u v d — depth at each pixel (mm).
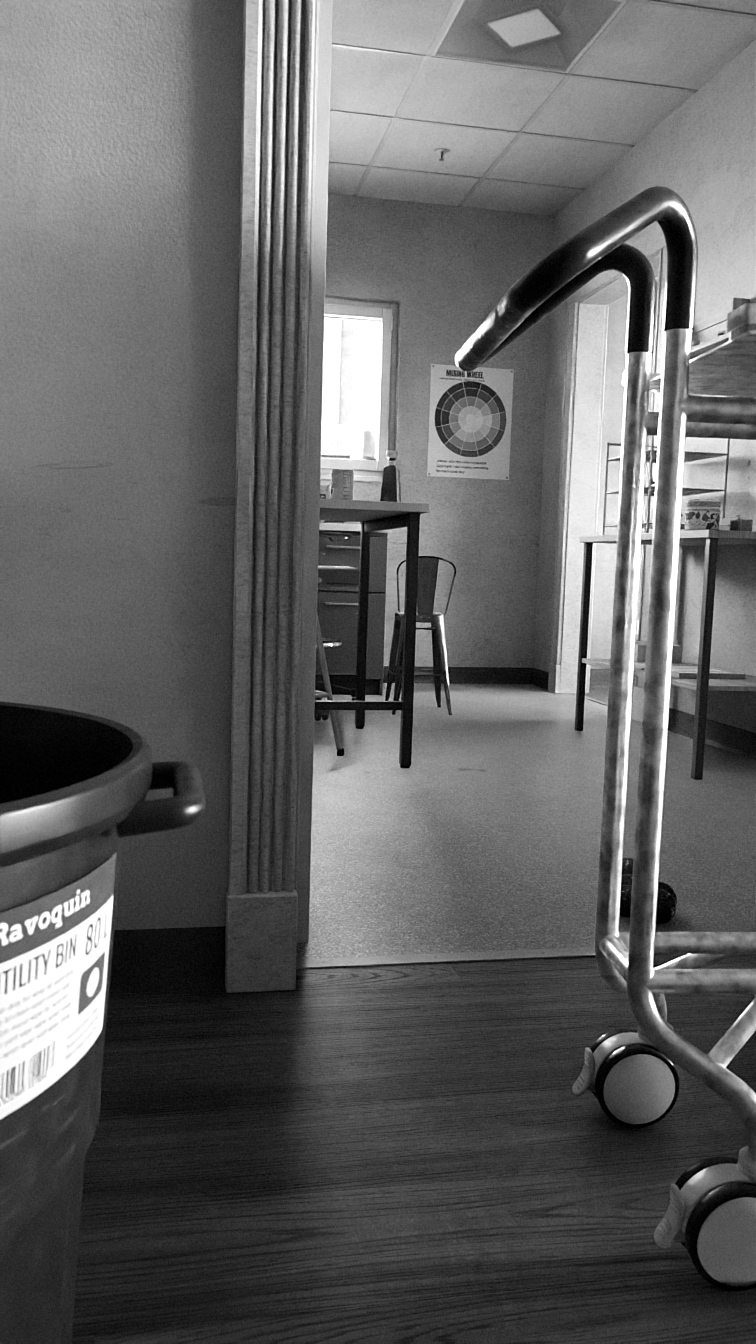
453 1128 1296
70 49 1515
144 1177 1174
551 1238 1088
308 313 1619
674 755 4027
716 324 4305
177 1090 1368
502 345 1236
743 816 3036
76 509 1586
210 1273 1019
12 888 523
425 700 5460
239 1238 1073
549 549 6152
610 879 1193
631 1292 1010
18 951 532
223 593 1641
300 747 1771
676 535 1043
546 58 4247
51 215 1535
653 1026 1083
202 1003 1639
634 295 1129
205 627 1642
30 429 1561
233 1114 1313
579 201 5757
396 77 4452
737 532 3473
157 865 1668
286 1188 1161
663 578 1045
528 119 4826
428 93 4592
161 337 1582
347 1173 1193
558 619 5933
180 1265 1029
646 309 1125
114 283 1561
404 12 3927
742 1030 1076
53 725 807
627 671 1168
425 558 4844
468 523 6224
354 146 5196
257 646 1642
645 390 1137
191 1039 1515
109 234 1552
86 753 769
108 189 1545
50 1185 591
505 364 6161
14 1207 561
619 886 1198
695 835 2796
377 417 6122
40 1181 581
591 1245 1079
